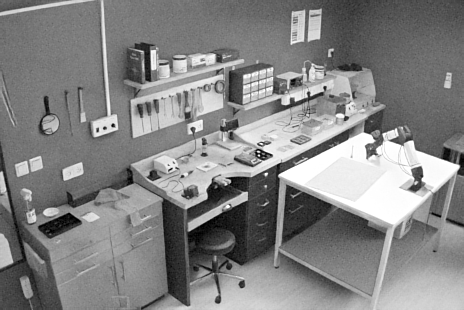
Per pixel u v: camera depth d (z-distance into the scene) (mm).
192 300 3594
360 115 4719
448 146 4318
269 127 4394
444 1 4357
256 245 3955
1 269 2879
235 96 3984
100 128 3146
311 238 3967
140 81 3127
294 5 4320
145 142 3522
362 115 4721
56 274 2754
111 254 3036
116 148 3342
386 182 3514
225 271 3926
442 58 4562
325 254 3761
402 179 3557
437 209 4581
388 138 3596
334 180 3535
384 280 3443
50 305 3027
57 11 2701
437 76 4660
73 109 2993
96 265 2913
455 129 4683
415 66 4802
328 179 3549
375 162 3825
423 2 4517
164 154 3636
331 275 3528
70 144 3052
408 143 3405
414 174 3377
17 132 2745
